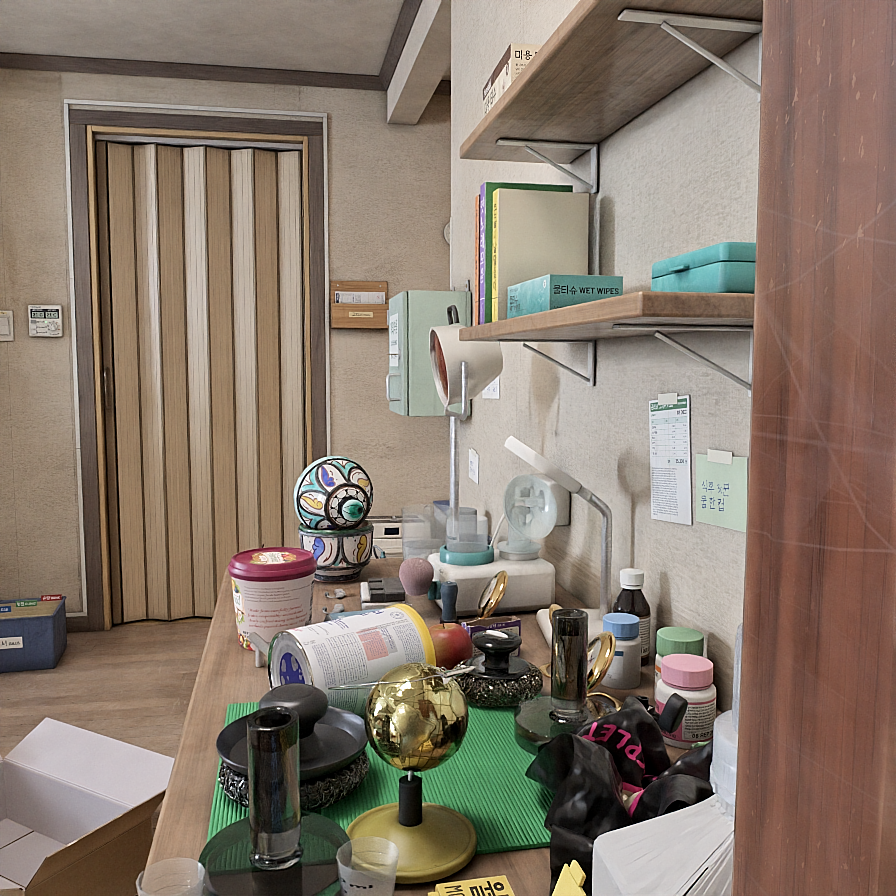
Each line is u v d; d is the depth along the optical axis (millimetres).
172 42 3078
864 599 125
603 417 1203
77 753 1950
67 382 3354
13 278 3279
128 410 3486
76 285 3320
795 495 142
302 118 3435
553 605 987
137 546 3553
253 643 1006
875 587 122
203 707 883
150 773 1847
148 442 3521
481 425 1940
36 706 2690
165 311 3465
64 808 1889
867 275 123
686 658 816
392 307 2154
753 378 154
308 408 3546
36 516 3378
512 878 588
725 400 871
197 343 3513
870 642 124
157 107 3316
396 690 606
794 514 142
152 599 3585
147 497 3546
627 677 932
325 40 3065
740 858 160
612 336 1085
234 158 3486
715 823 382
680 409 966
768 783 151
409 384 1996
